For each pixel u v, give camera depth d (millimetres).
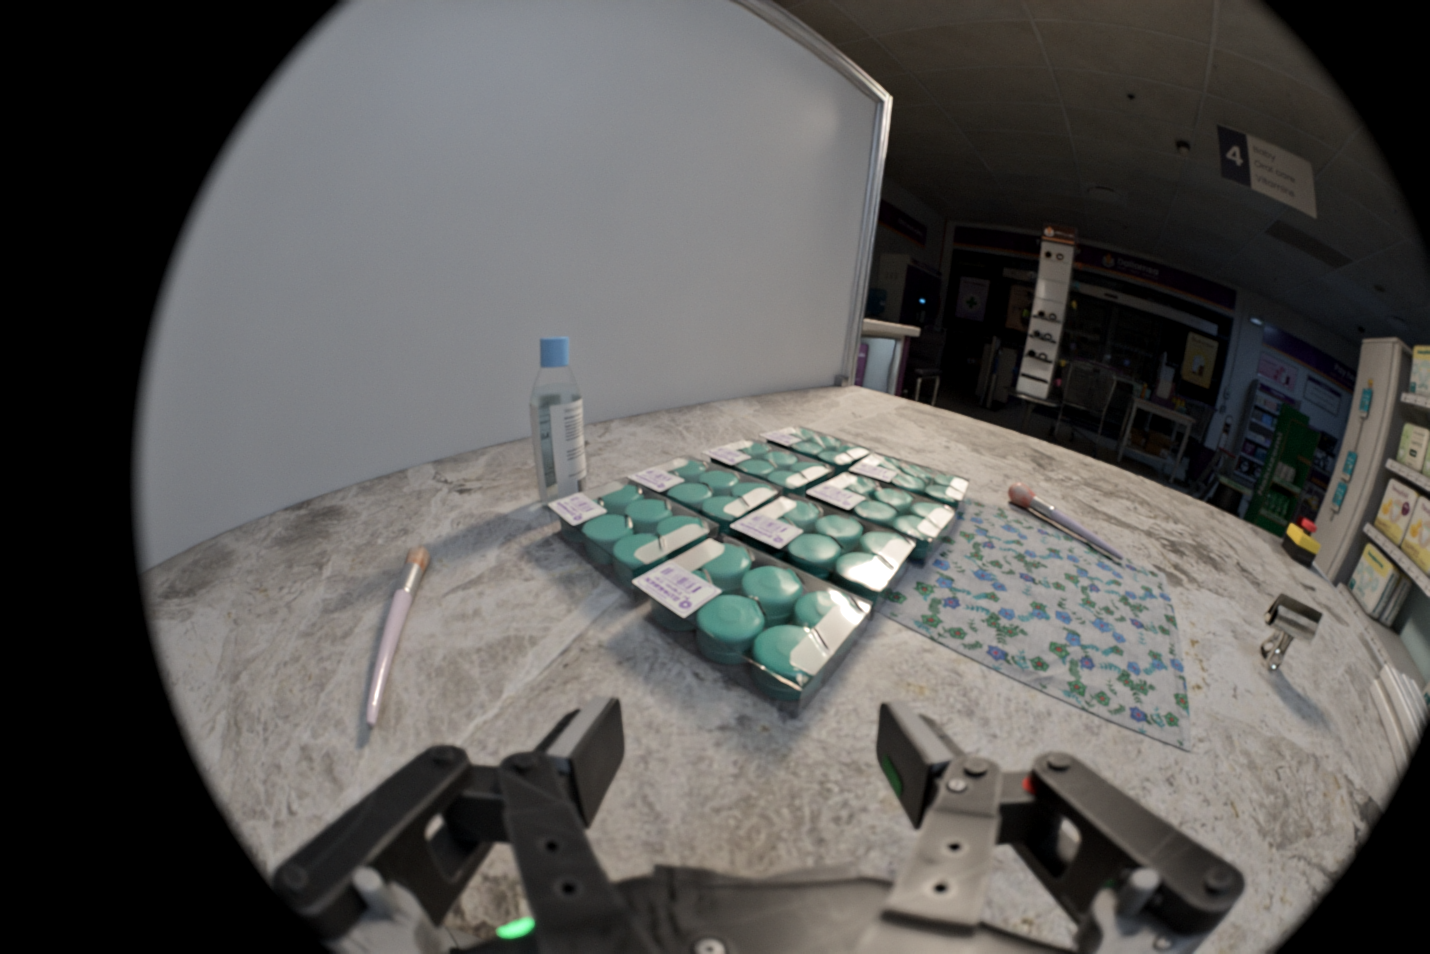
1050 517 441
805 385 997
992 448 721
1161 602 300
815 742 181
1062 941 69
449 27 138
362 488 306
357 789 75
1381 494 516
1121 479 671
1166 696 194
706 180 568
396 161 209
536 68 271
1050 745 175
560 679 187
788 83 577
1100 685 213
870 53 2050
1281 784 87
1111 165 2654
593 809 69
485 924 57
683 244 594
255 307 129
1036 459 699
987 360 5533
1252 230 2100
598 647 216
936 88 2411
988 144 3273
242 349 128
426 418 377
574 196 421
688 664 218
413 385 349
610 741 89
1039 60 1549
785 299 833
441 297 341
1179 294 4559
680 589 238
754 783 155
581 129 374
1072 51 1289
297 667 105
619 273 530
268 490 197
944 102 2629
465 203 311
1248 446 4100
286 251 141
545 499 336
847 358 1083
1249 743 132
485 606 220
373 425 317
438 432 396
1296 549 394
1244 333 3892
